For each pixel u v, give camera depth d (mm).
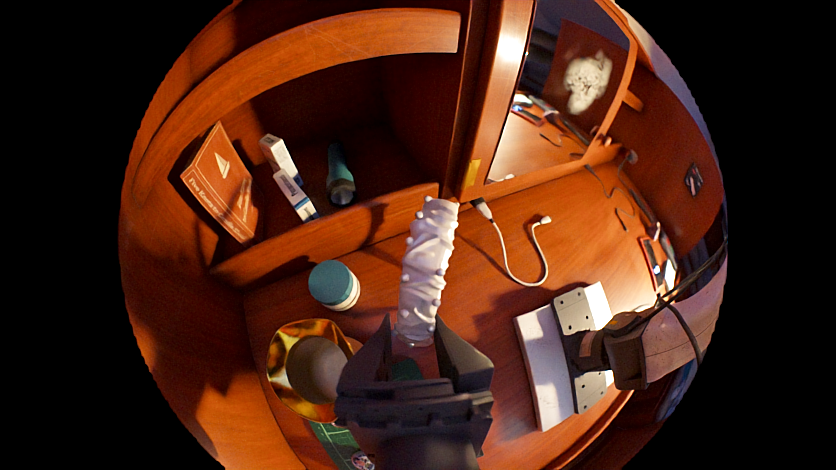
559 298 249
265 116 269
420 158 307
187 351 82
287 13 117
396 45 105
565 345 217
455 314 266
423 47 113
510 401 203
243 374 165
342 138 375
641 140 363
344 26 77
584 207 378
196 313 129
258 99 233
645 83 203
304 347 182
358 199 294
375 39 95
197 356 96
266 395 180
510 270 300
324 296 225
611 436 401
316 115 330
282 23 131
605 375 180
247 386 157
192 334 105
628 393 150
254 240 228
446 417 78
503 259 309
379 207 256
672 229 331
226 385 118
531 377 207
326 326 163
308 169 328
